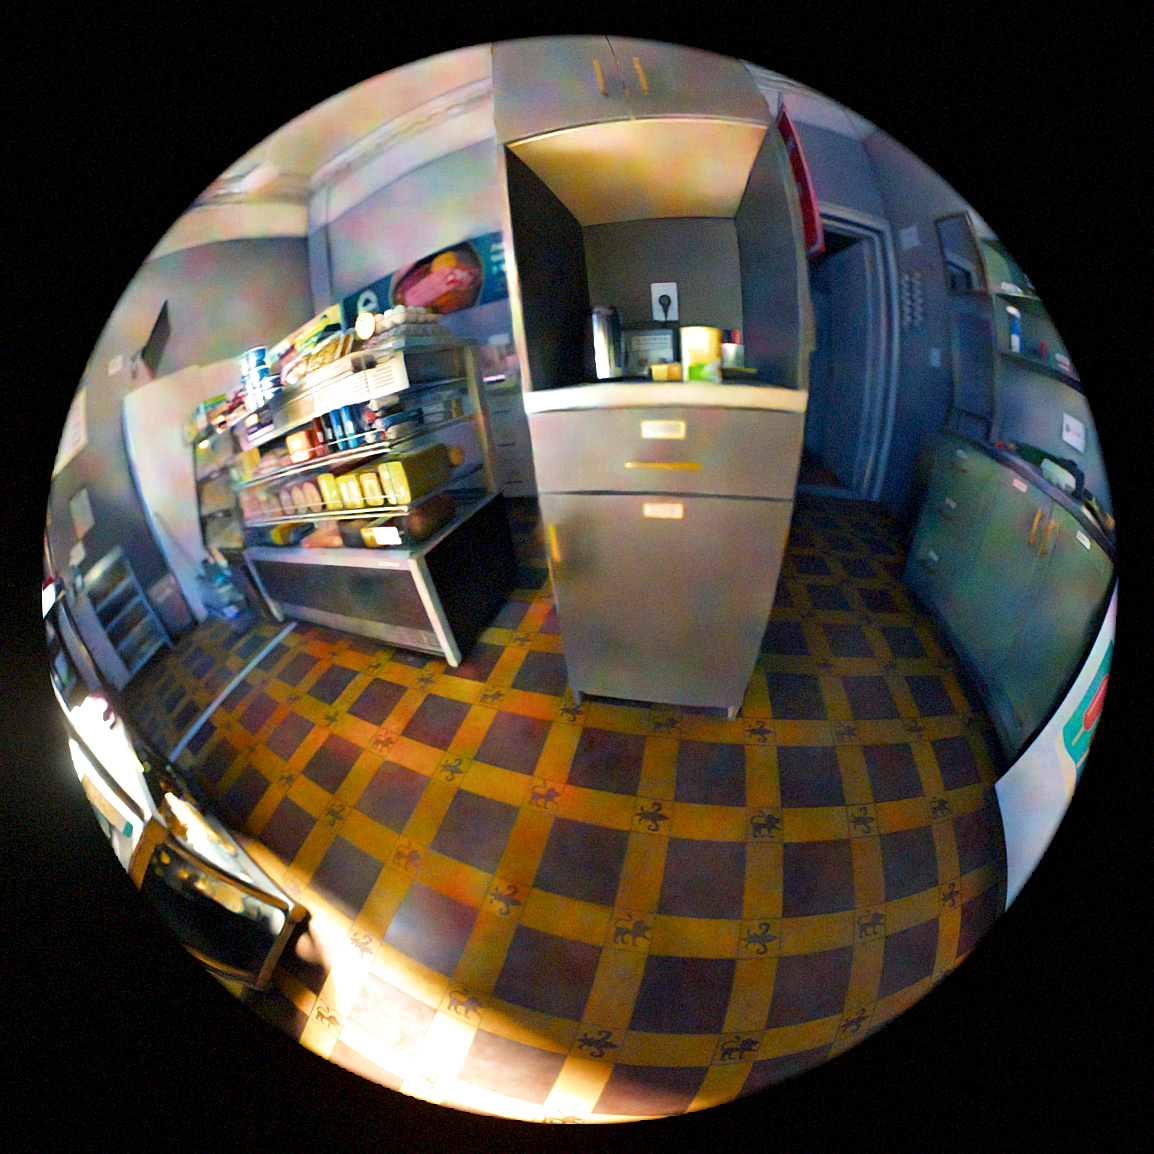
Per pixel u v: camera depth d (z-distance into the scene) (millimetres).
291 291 2136
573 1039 314
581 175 480
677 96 198
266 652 1437
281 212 1444
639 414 586
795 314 431
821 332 3175
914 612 1229
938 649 1018
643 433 601
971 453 804
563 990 427
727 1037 261
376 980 386
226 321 1588
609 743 987
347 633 1496
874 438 2175
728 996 359
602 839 744
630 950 501
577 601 856
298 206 1586
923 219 659
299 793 819
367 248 2101
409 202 1805
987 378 831
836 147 748
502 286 2217
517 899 621
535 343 600
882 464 2160
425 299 2366
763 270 544
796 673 1101
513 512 2638
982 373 860
